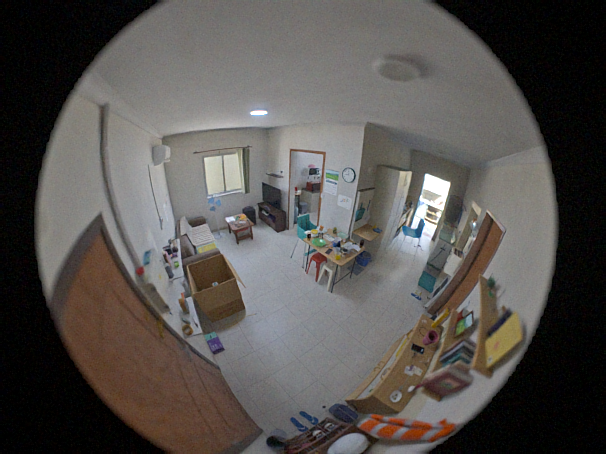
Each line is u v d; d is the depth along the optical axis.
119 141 0.503
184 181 3.153
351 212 2.677
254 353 1.615
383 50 0.289
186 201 3.369
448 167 3.147
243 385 1.185
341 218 2.893
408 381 0.636
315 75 0.671
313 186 5.534
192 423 0.184
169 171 2.812
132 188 0.804
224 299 1.807
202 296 1.634
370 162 2.447
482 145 0.690
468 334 0.481
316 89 0.918
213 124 2.356
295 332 1.953
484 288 0.473
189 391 0.416
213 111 1.418
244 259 3.301
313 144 2.897
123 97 0.306
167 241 1.833
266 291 2.602
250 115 1.963
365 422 0.372
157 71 0.290
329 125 2.446
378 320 2.058
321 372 1.416
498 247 0.573
